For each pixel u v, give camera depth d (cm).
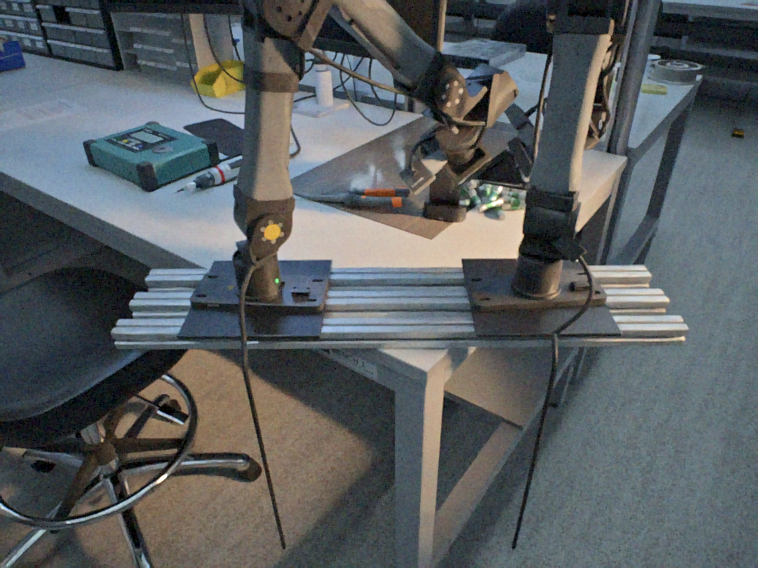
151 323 74.1
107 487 132.9
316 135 144.4
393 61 68.4
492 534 139.0
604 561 132.4
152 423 171.1
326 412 174.2
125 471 136.6
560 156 67.2
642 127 146.9
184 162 120.5
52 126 155.9
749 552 133.0
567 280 78.3
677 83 182.6
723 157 347.5
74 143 143.3
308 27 58.4
